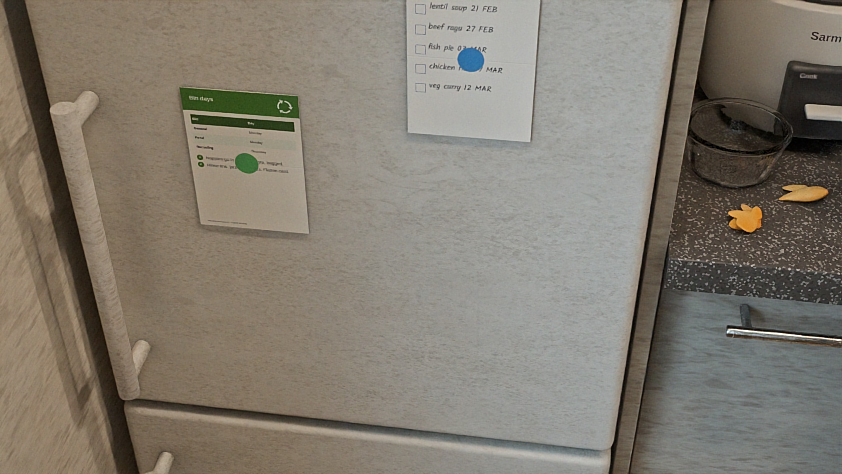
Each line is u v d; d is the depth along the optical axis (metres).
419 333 1.080
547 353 1.071
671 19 0.842
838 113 1.093
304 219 1.012
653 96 0.882
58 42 0.938
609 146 0.917
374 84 0.915
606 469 1.163
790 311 1.082
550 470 1.173
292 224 1.017
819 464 1.205
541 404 1.115
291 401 1.169
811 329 1.092
